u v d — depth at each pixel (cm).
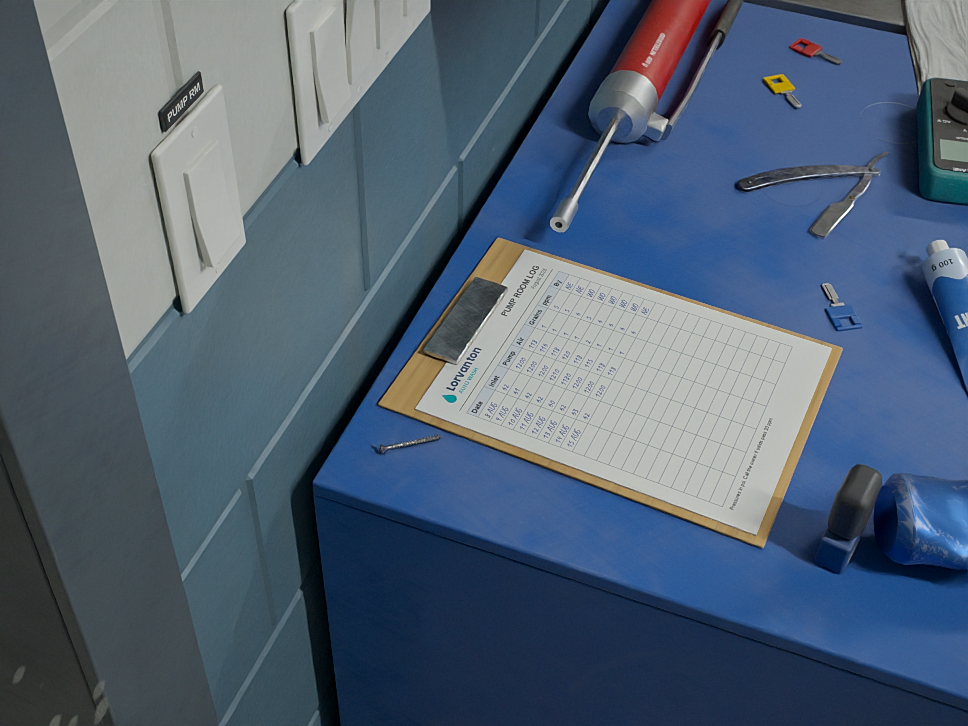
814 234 119.1
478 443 101.4
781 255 117.3
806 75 137.2
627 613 94.8
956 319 109.0
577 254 116.9
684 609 91.9
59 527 67.6
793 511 97.3
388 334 112.7
